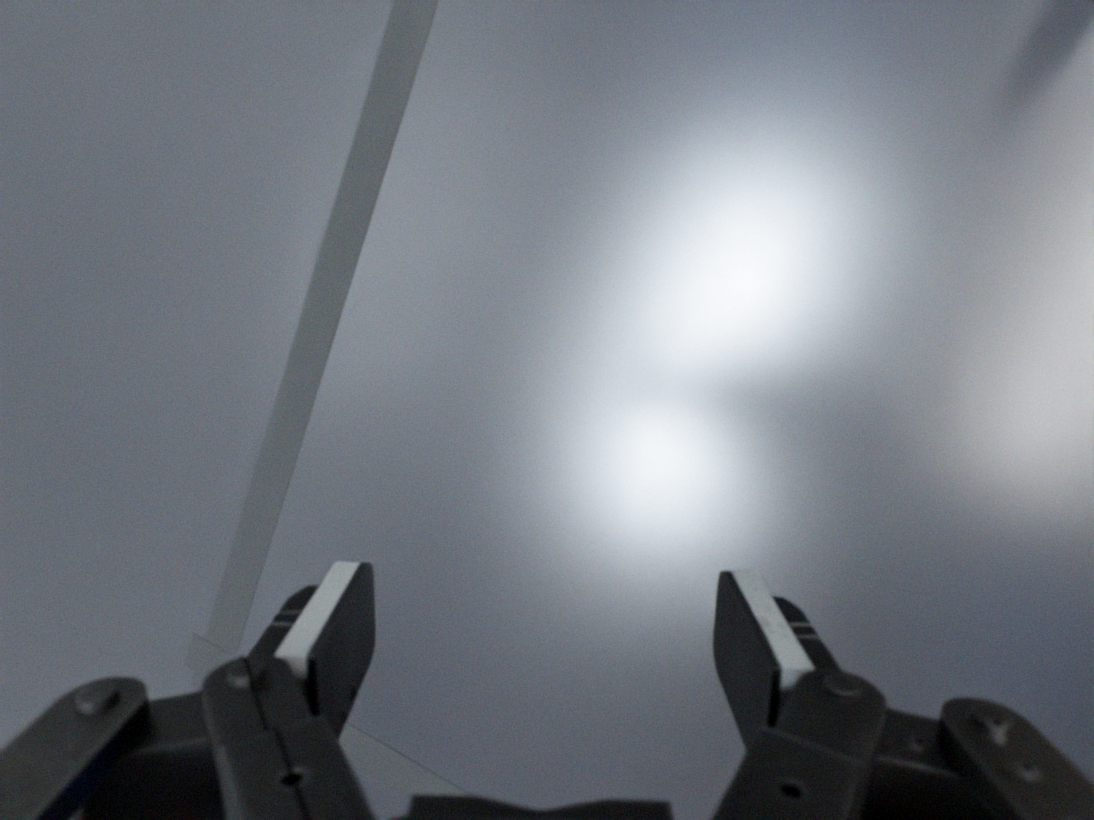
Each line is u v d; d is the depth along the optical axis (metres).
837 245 0.315
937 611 0.321
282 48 0.377
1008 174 0.295
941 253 0.305
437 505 0.383
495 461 0.371
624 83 0.332
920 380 0.312
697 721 0.358
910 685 0.328
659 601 0.356
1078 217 0.290
